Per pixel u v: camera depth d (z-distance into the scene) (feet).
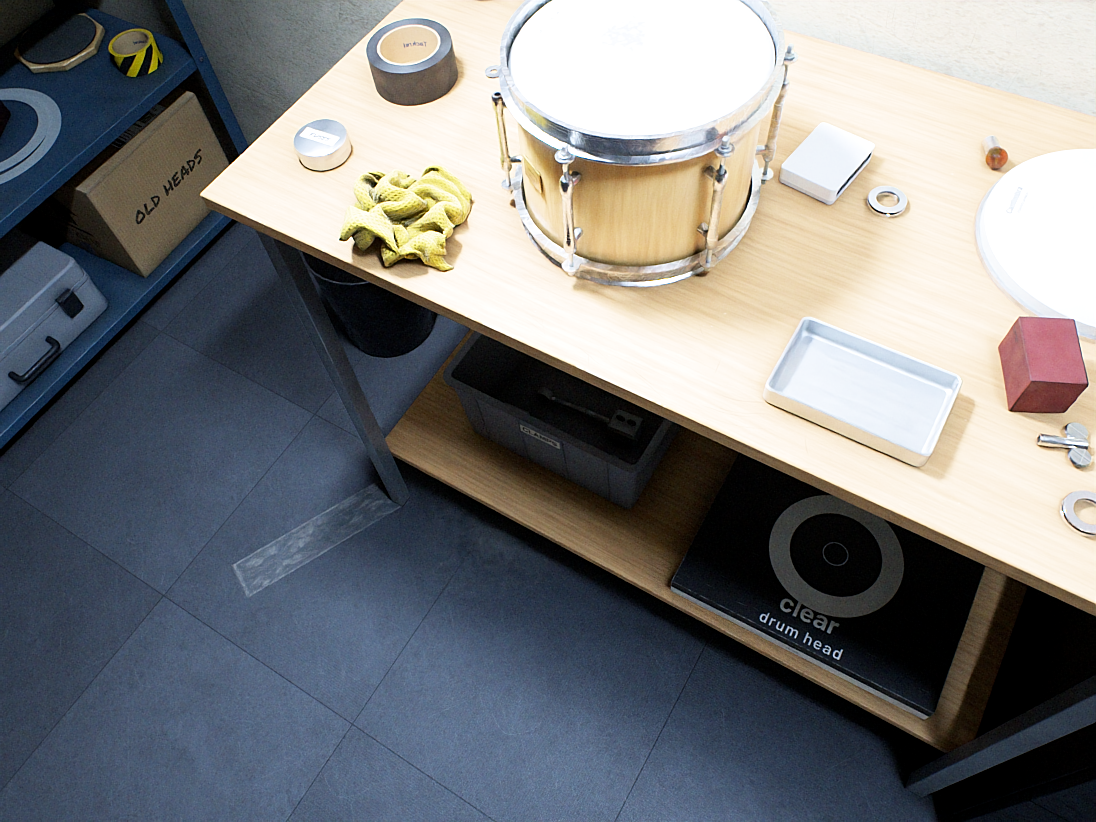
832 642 4.447
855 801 4.789
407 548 5.793
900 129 3.324
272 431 6.364
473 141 3.480
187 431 6.424
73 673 5.527
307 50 5.749
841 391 2.726
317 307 4.126
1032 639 4.665
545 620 5.462
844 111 3.400
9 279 6.197
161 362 6.782
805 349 2.819
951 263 2.970
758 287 2.983
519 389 5.577
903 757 4.886
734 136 2.547
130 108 5.950
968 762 3.989
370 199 3.193
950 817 4.712
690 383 2.802
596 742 5.058
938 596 4.526
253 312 6.973
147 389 6.655
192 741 5.246
